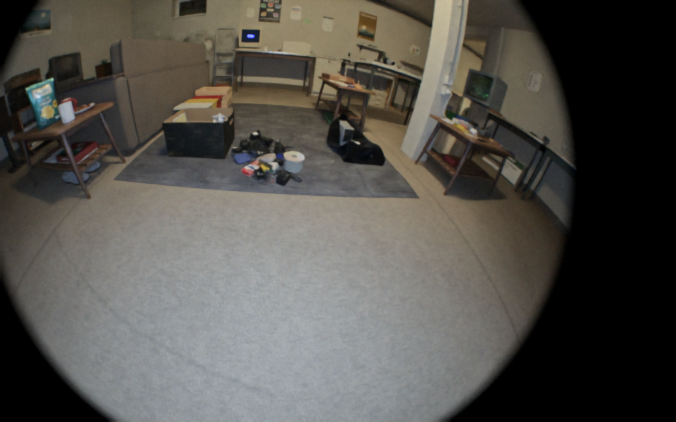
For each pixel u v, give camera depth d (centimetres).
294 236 71.8
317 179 104.6
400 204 91.8
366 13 271.6
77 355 18.0
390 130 209.0
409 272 57.2
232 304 47.3
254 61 336.7
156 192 83.8
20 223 40.3
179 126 101.1
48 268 34.1
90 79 171.4
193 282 51.1
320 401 24.7
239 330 40.9
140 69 101.4
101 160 102.5
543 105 77.6
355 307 47.9
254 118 184.9
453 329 34.3
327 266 61.0
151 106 122.2
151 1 235.8
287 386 28.5
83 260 44.5
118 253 52.4
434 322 38.7
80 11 122.5
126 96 91.1
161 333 35.1
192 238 65.5
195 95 200.7
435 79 105.1
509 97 135.8
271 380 29.8
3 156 65.4
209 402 22.5
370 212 85.6
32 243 37.3
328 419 20.1
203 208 79.4
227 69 341.7
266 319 44.5
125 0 206.4
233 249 64.2
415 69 328.7
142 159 106.9
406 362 30.1
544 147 80.2
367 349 36.0
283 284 54.7
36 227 44.5
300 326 43.2
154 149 119.1
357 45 313.3
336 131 145.0
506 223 75.9
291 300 50.2
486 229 73.2
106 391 14.3
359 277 57.1
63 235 48.9
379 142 167.0
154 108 126.9
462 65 300.3
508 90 134.8
